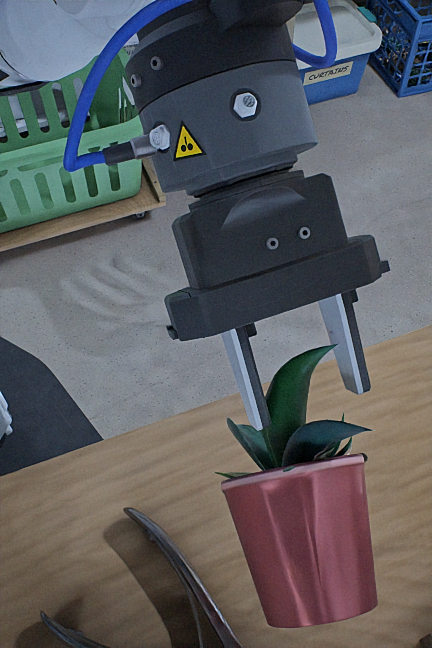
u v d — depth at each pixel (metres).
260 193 0.318
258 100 0.303
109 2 0.301
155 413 1.492
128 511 0.485
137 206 1.755
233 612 0.459
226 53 0.296
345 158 1.992
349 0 2.108
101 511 0.502
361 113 2.118
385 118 2.102
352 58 2.023
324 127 2.078
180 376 1.549
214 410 0.551
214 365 1.566
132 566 0.478
